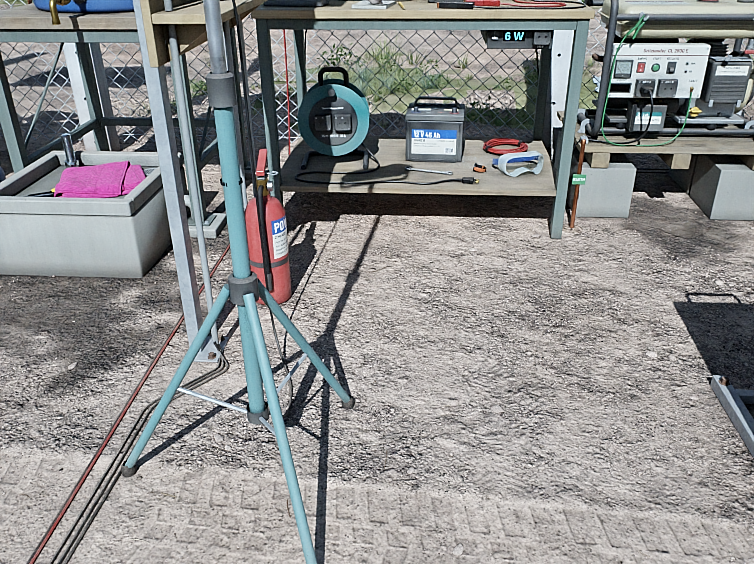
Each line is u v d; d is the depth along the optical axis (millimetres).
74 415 1494
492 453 1376
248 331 1147
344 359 1676
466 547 1171
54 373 1633
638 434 1424
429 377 1607
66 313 1883
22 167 2314
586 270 2088
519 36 2035
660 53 2218
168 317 1860
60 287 2018
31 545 1183
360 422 1465
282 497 1276
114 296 1967
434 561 1146
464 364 1652
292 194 2685
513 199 2621
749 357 1670
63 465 1357
